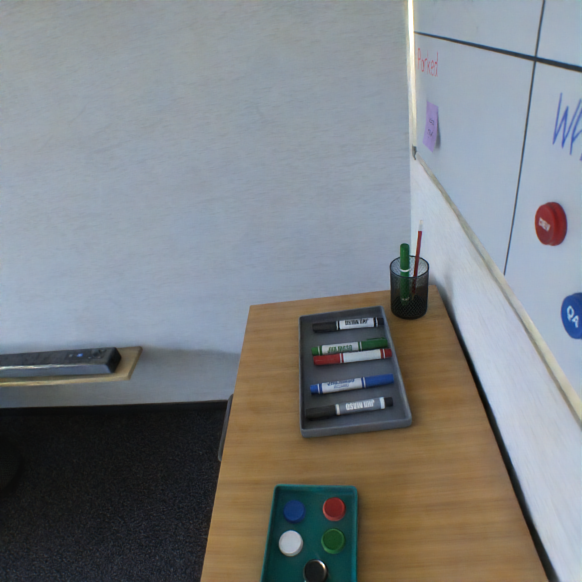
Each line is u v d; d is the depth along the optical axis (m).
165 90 0.884
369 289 1.212
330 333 0.743
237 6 0.770
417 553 0.425
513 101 0.352
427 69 0.624
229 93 0.884
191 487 1.365
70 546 1.248
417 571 0.410
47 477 1.487
